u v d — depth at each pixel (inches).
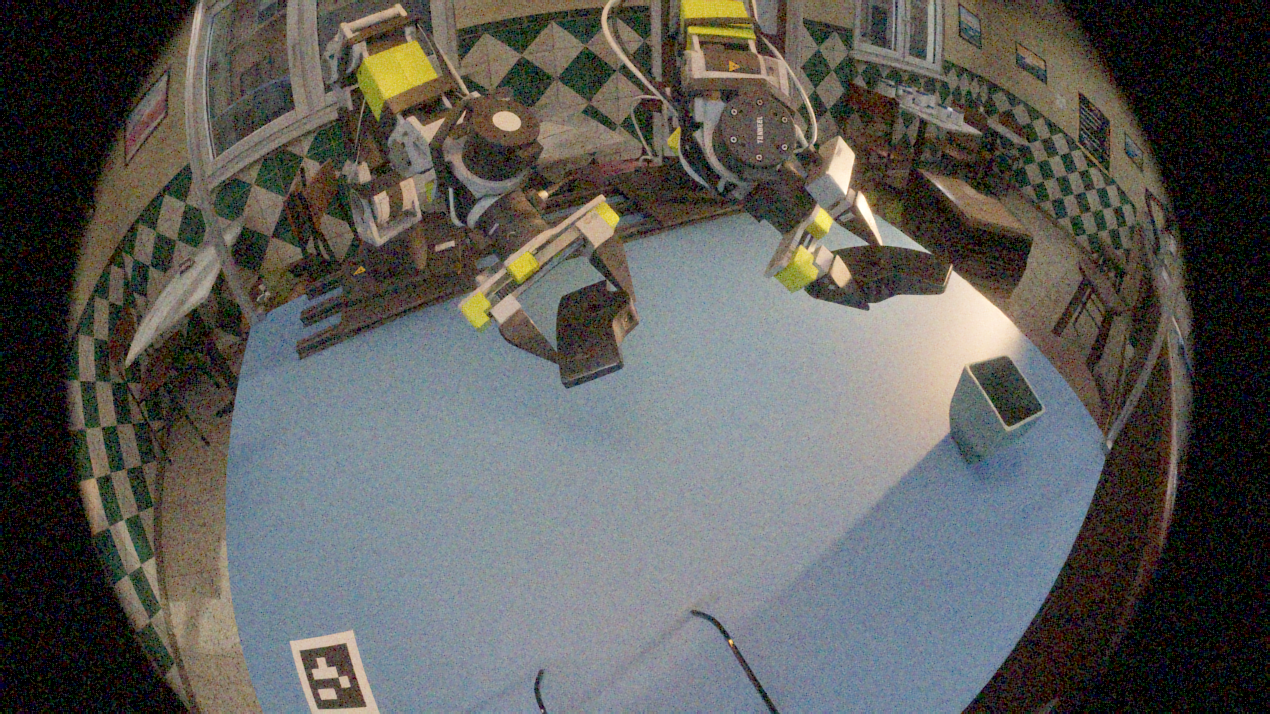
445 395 18.92
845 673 10.61
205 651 27.70
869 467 15.81
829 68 91.13
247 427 17.51
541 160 51.37
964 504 14.11
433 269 23.21
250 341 22.23
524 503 15.44
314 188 49.06
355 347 21.27
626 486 15.87
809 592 12.76
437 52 14.10
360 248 61.80
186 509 45.83
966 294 23.30
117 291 34.65
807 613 12.27
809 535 14.17
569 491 15.77
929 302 22.65
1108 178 68.83
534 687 10.15
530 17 61.42
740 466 16.25
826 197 12.61
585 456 16.77
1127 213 63.19
